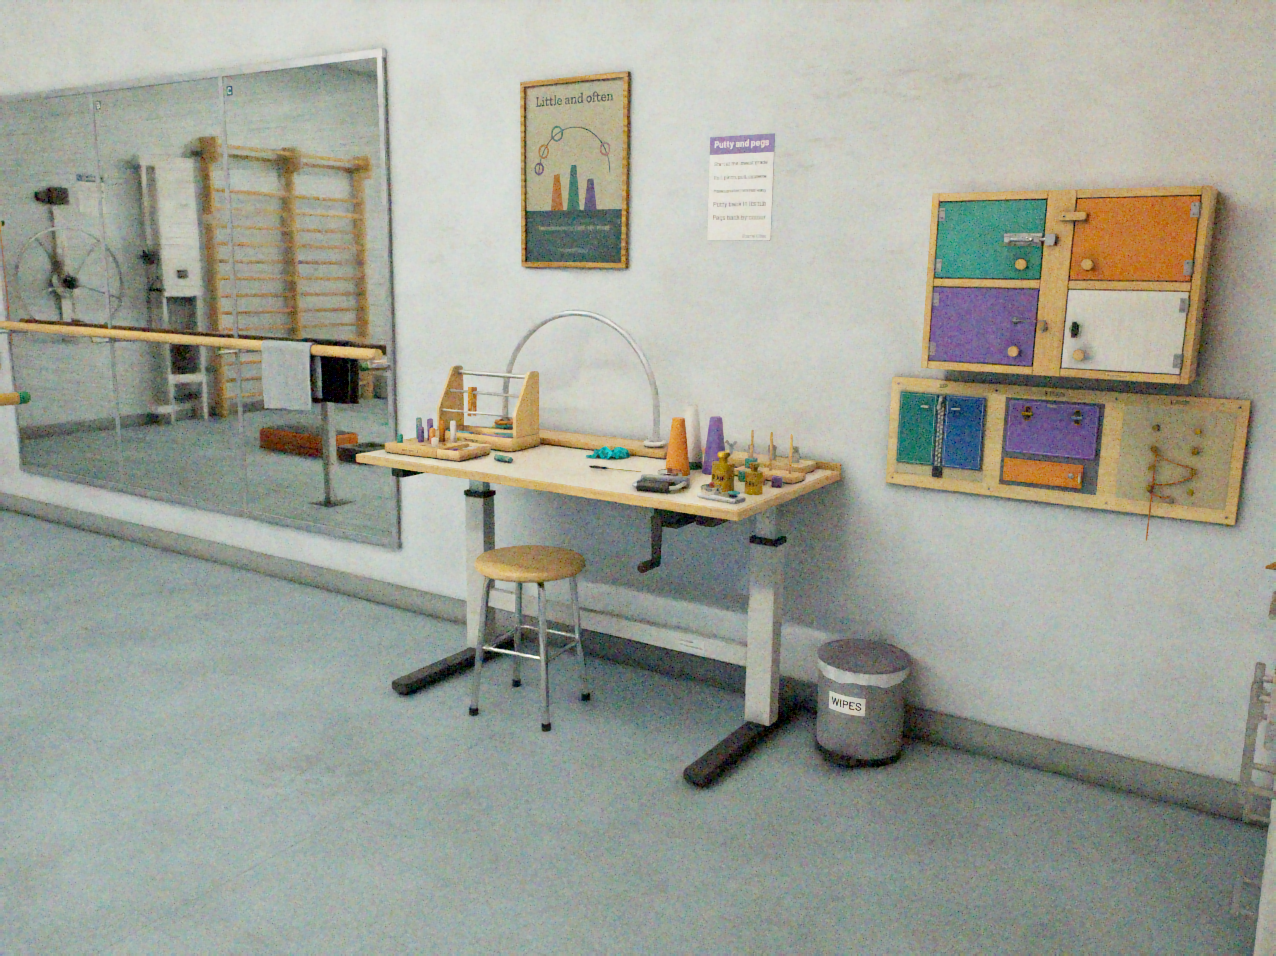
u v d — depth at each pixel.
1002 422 2.807
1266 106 2.409
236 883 2.321
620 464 3.119
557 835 2.530
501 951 2.102
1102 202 2.481
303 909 2.231
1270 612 1.881
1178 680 2.691
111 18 4.607
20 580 4.482
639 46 3.243
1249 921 2.244
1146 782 2.759
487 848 2.470
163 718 3.150
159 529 4.995
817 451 3.128
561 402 3.611
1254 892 2.349
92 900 2.256
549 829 2.557
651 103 3.250
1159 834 2.582
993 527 2.882
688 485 2.797
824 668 2.920
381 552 4.207
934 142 2.812
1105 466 2.687
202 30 4.304
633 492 2.732
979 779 2.843
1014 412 2.780
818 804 2.695
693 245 3.246
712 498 2.654
